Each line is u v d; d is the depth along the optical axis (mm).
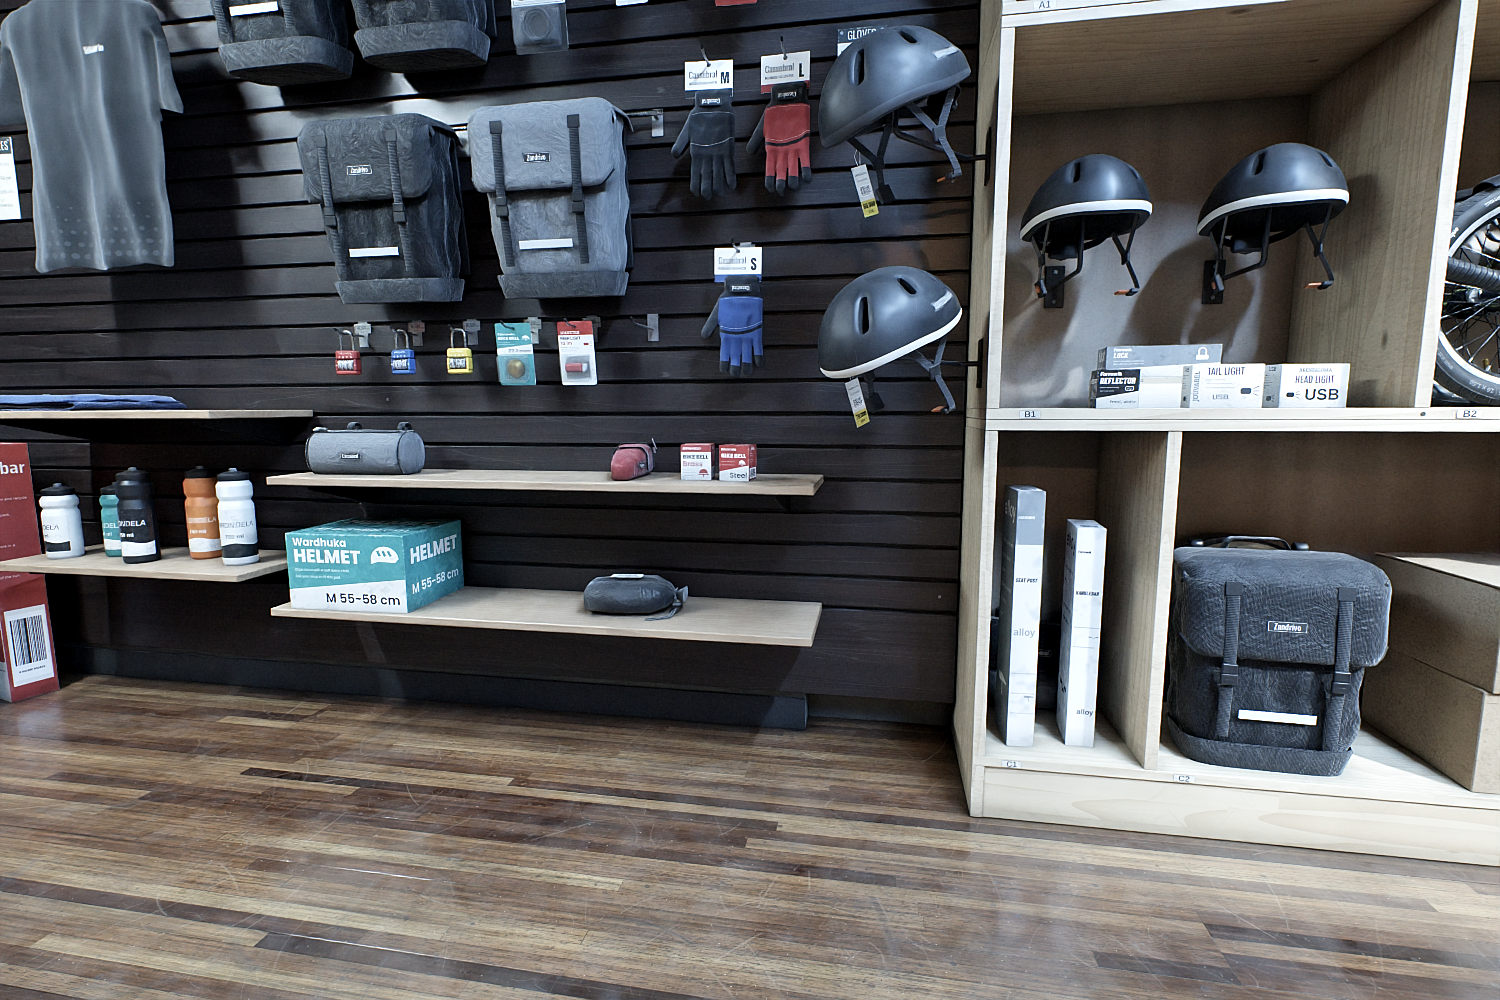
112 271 1911
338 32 1629
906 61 1067
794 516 1657
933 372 1175
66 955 1028
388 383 1819
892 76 1064
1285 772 1283
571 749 1642
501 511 1792
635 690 1803
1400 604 1387
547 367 1721
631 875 1200
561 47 1534
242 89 1775
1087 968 998
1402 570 1383
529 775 1527
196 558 1803
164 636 2034
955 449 1586
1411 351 1157
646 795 1447
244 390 1883
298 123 1759
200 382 1905
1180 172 1505
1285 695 1272
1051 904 1127
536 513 1775
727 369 1564
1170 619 1379
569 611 1600
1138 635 1339
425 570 1651
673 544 1720
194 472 1780
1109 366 1406
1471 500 1484
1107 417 1233
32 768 1563
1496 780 1208
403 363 1705
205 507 1795
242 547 1730
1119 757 1343
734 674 1734
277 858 1248
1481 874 1195
